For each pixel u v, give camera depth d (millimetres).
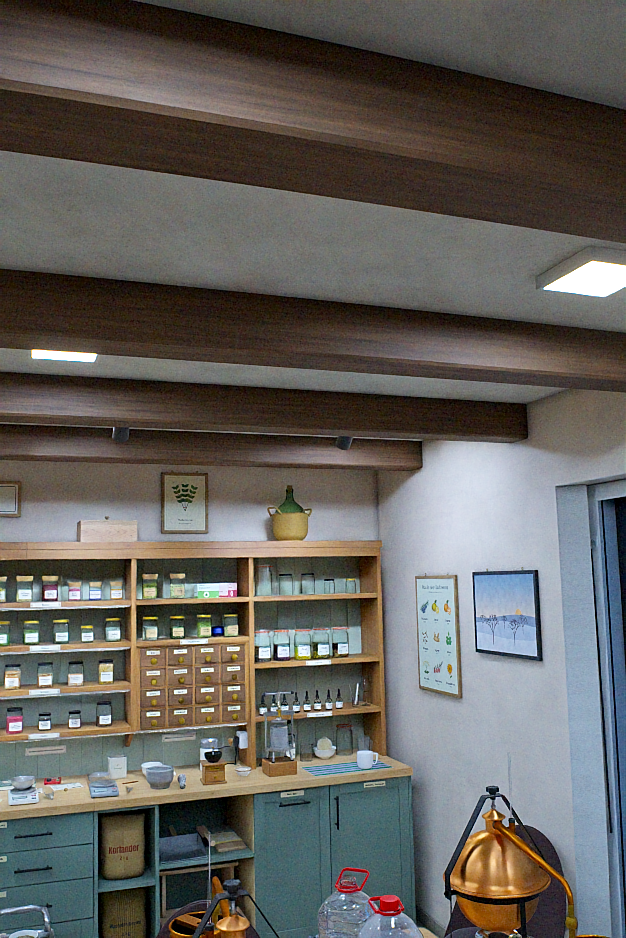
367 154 1189
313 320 2256
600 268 1991
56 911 3718
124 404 3084
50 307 2011
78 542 4254
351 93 1168
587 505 3426
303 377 3144
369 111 1174
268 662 4597
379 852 4307
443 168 1235
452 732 4259
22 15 1014
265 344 2196
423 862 4510
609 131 1333
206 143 1148
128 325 2073
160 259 1956
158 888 3889
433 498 4529
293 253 1941
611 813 3275
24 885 3696
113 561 4598
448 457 4384
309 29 1139
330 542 4744
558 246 1929
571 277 2050
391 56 1201
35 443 3938
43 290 2010
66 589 4489
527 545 3684
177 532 4744
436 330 2390
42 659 4396
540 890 1872
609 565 3409
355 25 1133
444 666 4331
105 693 4485
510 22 1131
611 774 3285
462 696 4176
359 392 3420
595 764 3296
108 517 4477
